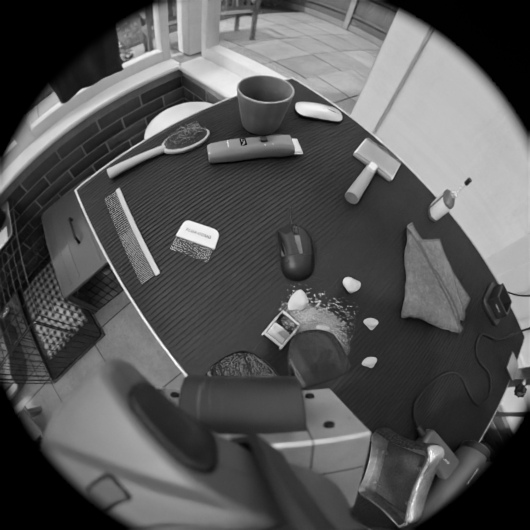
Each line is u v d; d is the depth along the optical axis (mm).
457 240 462
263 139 414
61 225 864
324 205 433
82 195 385
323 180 453
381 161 476
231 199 415
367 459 309
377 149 489
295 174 447
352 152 488
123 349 1025
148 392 64
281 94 433
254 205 415
